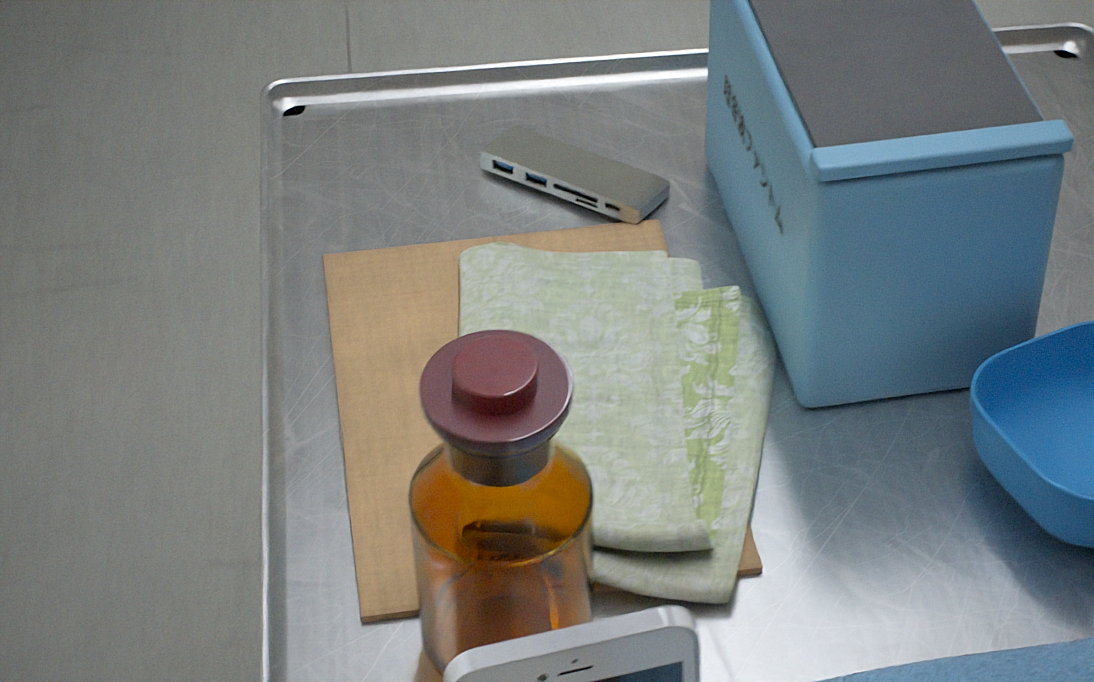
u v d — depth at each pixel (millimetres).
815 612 879
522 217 1079
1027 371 942
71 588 2059
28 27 2795
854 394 963
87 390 2269
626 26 2774
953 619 875
